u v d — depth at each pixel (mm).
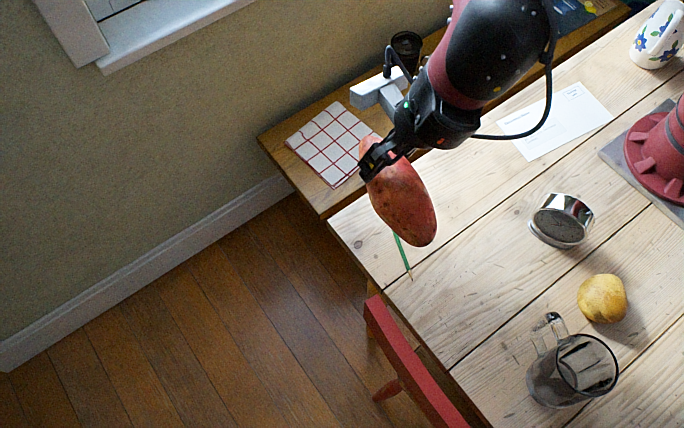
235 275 1735
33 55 935
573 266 947
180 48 1125
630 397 844
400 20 1547
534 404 840
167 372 1594
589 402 847
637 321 900
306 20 1301
